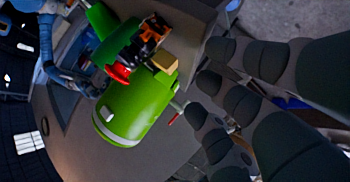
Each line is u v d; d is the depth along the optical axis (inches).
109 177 23.33
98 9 5.82
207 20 2.74
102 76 28.95
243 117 2.14
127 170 23.70
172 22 3.79
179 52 6.19
